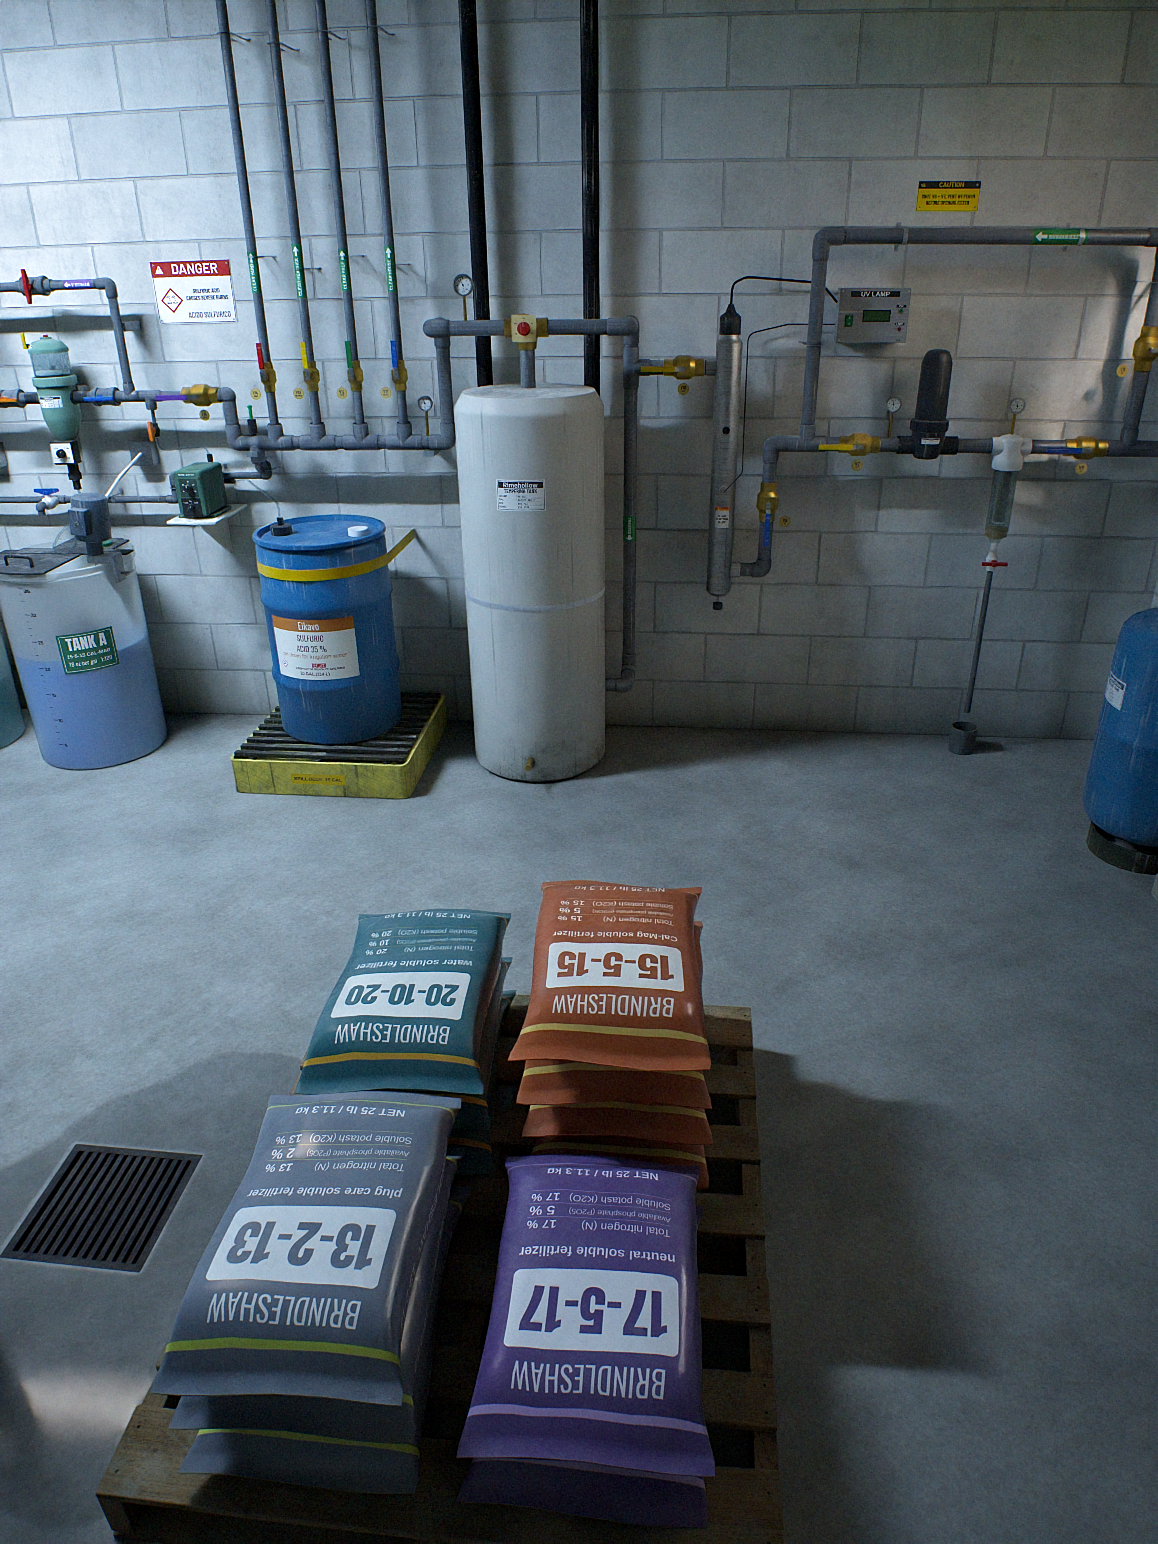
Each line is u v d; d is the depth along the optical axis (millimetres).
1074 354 3453
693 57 3183
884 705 4094
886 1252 1996
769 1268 1970
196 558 4108
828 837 3423
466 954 2160
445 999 2040
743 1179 2031
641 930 2055
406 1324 1536
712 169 3319
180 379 3795
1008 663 3964
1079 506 3675
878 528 3786
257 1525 1550
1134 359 3439
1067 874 3198
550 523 3367
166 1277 1963
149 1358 1813
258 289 3492
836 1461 1642
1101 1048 2497
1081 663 3934
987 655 3959
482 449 3295
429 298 3585
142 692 3973
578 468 3336
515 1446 1410
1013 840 3387
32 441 3957
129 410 3866
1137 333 3403
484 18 3190
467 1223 2055
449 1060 1936
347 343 3506
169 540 4085
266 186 3472
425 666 4220
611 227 3427
